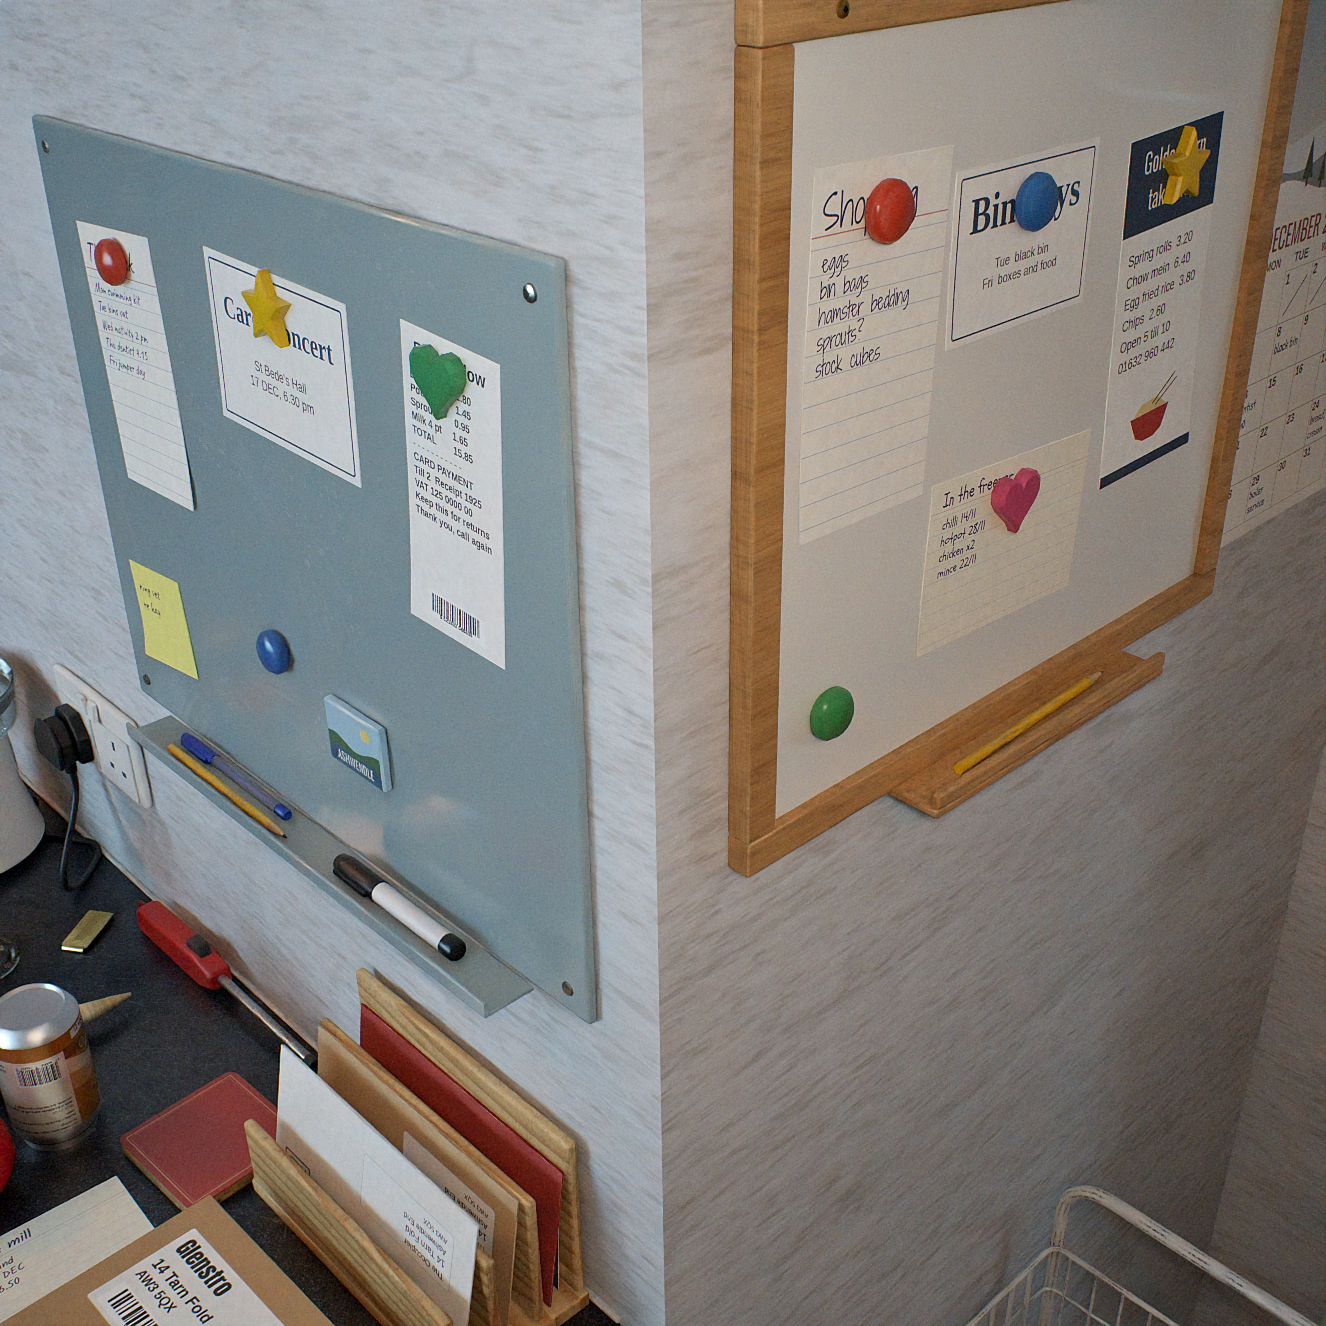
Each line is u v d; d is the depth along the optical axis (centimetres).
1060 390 90.7
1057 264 85.9
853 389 77.4
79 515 124.3
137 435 108.6
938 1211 121.7
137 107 94.4
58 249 108.0
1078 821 114.7
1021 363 87.0
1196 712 122.7
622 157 65.3
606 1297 103.3
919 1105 112.8
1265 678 130.2
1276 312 107.5
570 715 81.0
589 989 89.6
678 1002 87.2
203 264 93.3
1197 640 118.2
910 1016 107.0
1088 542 99.2
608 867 84.9
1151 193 90.1
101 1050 125.5
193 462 103.7
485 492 79.6
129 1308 98.5
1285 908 154.7
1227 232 97.9
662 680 76.7
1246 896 145.5
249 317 91.3
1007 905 111.4
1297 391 114.1
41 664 144.1
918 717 92.3
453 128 72.8
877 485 81.3
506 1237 97.9
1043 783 108.7
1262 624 125.8
